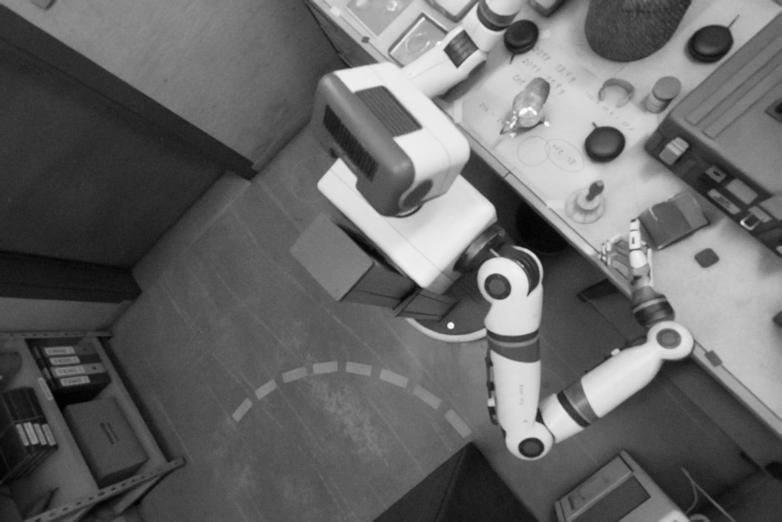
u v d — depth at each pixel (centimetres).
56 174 173.1
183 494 217.9
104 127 171.2
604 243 83.7
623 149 91.1
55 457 181.6
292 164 222.8
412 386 189.9
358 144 49.7
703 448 155.5
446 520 105.4
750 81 73.7
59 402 207.2
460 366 184.8
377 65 55.6
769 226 77.4
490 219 69.1
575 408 77.5
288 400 206.9
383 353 195.7
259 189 227.0
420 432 186.4
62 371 205.3
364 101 50.7
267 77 185.4
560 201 95.4
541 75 100.2
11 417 175.1
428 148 49.5
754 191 73.3
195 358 225.9
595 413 76.6
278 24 169.2
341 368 200.9
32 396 187.4
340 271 69.2
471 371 183.1
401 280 87.7
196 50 155.5
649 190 90.4
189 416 222.6
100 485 193.7
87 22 127.1
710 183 78.0
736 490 148.3
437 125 52.3
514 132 99.9
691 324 85.2
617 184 92.4
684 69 91.2
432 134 51.1
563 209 95.1
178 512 217.5
